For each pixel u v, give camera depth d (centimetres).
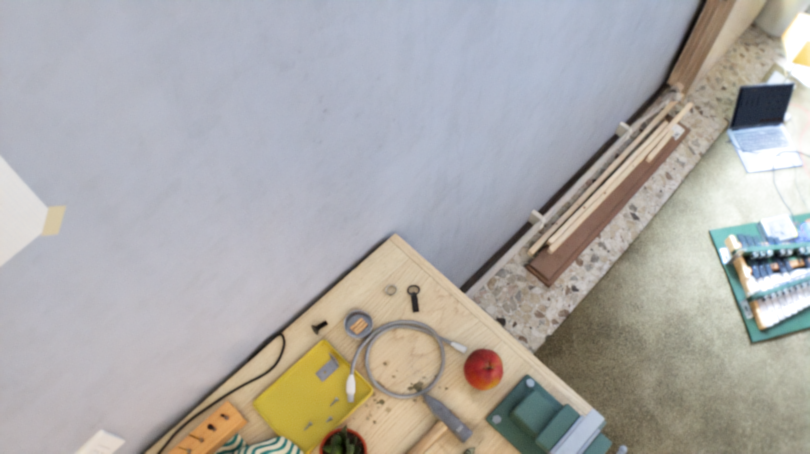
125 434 86.3
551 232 208.0
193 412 96.3
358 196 93.9
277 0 53.4
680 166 224.9
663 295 197.6
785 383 180.4
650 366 185.5
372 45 69.6
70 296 57.7
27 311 53.8
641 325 192.4
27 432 65.8
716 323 192.0
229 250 75.9
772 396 178.5
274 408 96.4
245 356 101.7
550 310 197.1
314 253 95.5
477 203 145.2
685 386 181.8
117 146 50.3
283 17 55.5
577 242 205.3
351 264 110.4
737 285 196.7
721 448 171.4
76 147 46.7
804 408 175.6
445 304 105.5
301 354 101.3
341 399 97.1
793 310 187.8
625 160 226.4
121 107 47.8
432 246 140.8
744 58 255.2
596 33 128.5
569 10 107.7
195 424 95.3
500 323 195.2
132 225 58.5
